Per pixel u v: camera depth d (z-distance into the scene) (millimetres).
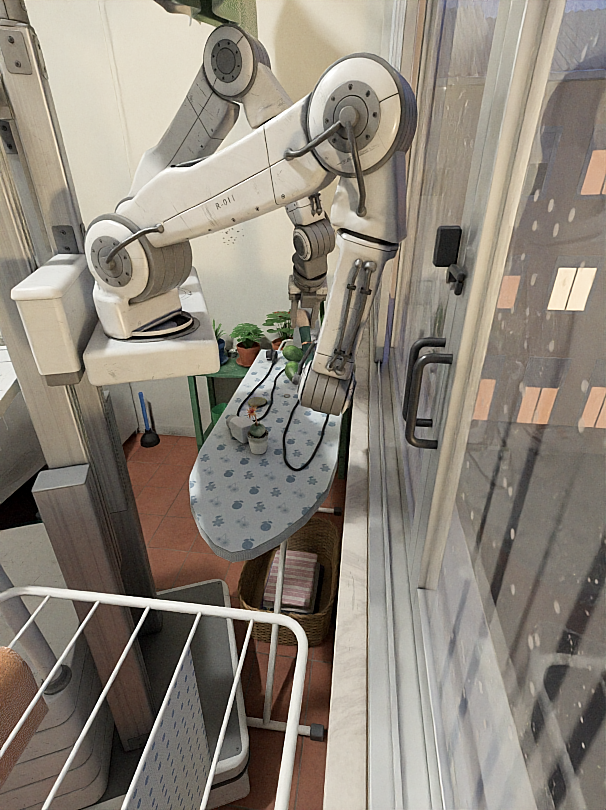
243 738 1118
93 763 969
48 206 671
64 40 1873
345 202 435
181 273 596
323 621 1494
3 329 644
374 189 420
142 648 1321
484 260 357
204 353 585
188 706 626
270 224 2094
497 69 336
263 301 2277
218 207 485
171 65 1858
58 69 1925
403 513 717
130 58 1868
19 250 605
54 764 909
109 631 897
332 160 411
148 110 1946
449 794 370
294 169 438
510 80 304
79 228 696
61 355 551
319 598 1710
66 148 2067
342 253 454
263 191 460
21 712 609
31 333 531
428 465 511
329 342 508
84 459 772
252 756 1272
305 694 1414
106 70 1900
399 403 968
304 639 606
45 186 659
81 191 2147
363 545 697
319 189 476
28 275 621
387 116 379
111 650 923
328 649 1542
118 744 1110
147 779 509
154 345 569
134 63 1874
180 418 2705
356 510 768
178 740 598
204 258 2215
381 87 372
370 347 1417
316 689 1427
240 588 1544
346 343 505
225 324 2368
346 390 538
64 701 851
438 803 378
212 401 2547
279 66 1806
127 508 1082
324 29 1733
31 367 678
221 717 1158
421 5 1574
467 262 383
